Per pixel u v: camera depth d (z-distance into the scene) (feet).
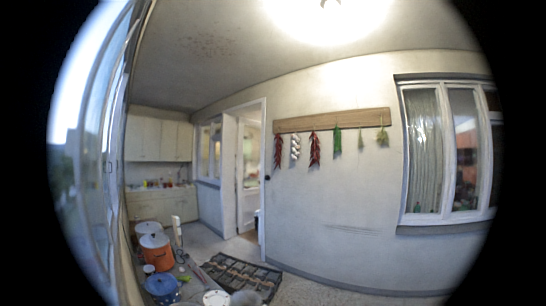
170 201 8.161
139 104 7.605
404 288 2.452
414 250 2.671
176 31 2.834
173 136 9.259
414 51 2.889
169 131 9.000
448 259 1.783
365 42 3.341
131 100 6.691
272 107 6.141
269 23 3.077
